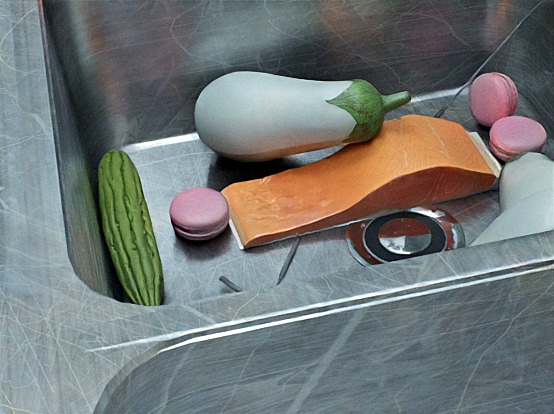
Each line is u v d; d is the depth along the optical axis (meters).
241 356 0.469
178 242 0.764
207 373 0.470
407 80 0.890
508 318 0.497
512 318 0.497
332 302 0.468
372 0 0.836
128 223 0.725
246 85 0.791
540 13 0.836
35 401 0.429
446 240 0.752
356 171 0.782
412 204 0.778
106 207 0.749
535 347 0.514
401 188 0.764
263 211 0.773
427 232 0.756
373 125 0.773
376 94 0.777
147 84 0.832
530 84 0.872
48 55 0.658
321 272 0.732
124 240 0.715
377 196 0.762
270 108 0.780
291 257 0.741
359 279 0.479
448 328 0.491
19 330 0.460
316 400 0.499
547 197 0.564
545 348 0.517
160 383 0.462
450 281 0.476
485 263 0.483
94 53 0.799
